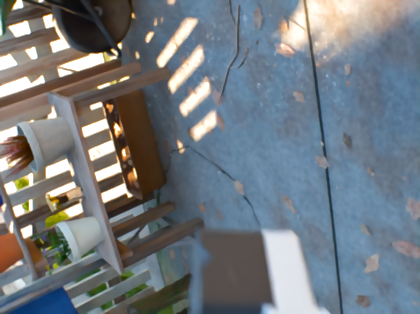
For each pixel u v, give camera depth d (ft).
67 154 7.301
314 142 5.215
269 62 5.332
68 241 6.947
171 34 6.731
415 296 4.791
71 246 6.958
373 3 4.003
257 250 0.246
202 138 7.067
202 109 6.785
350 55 4.406
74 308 8.664
